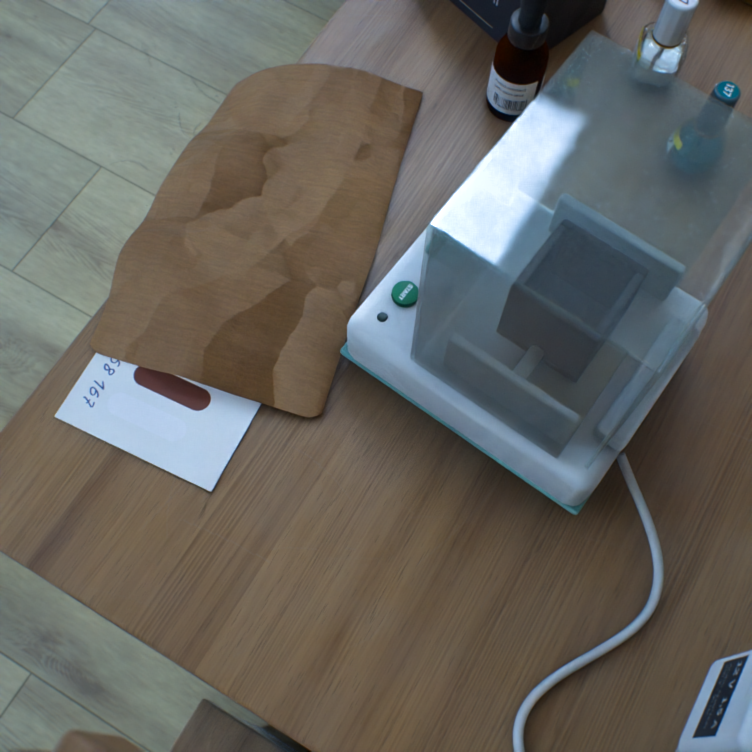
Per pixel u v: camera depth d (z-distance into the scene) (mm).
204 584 487
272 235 561
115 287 542
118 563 490
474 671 475
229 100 630
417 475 513
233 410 523
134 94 1713
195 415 521
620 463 488
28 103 1698
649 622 487
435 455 518
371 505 506
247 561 493
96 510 501
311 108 599
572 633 483
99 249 1587
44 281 1560
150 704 1310
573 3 602
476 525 504
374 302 496
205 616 481
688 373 542
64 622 1349
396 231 573
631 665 478
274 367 523
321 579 490
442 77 620
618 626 485
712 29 642
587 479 463
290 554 495
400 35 632
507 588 491
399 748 459
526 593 490
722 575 497
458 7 640
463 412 481
